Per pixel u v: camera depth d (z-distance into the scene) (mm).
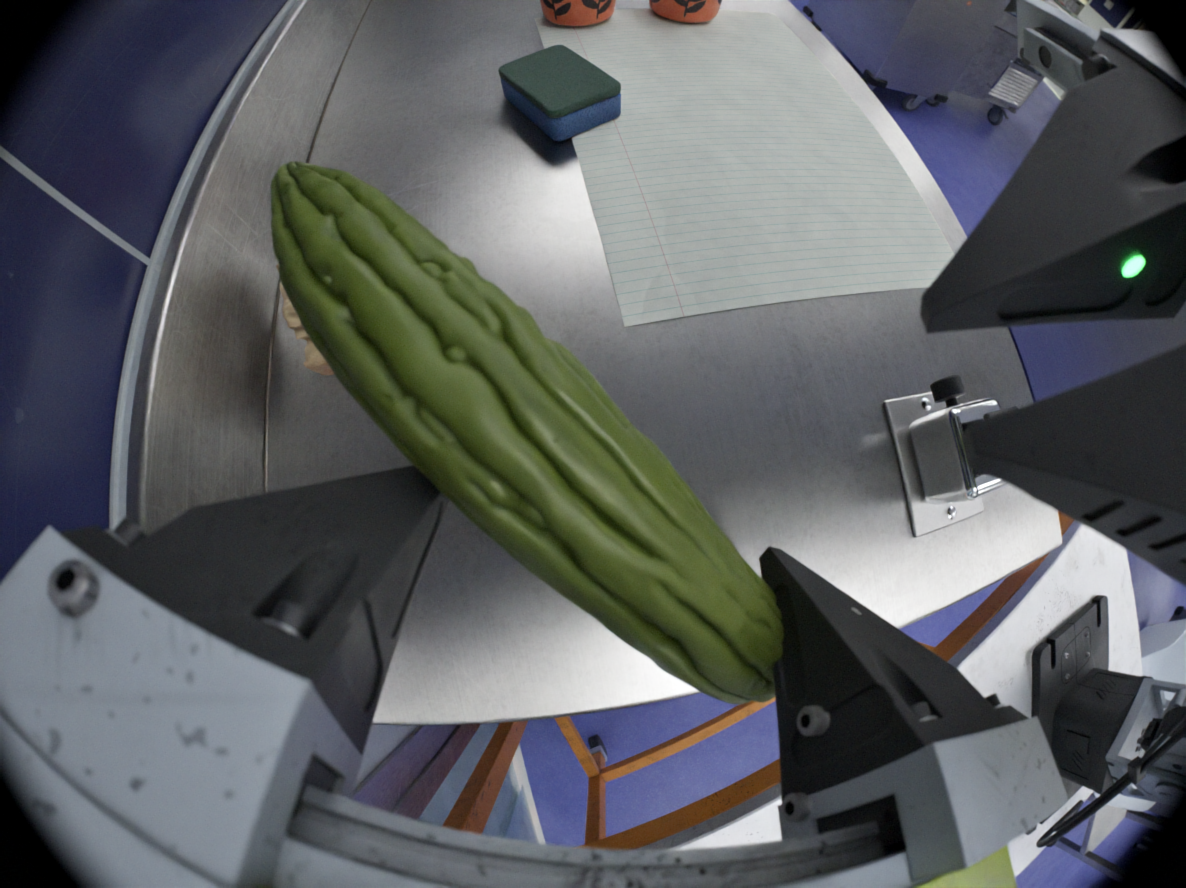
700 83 304
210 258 188
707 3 300
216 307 196
